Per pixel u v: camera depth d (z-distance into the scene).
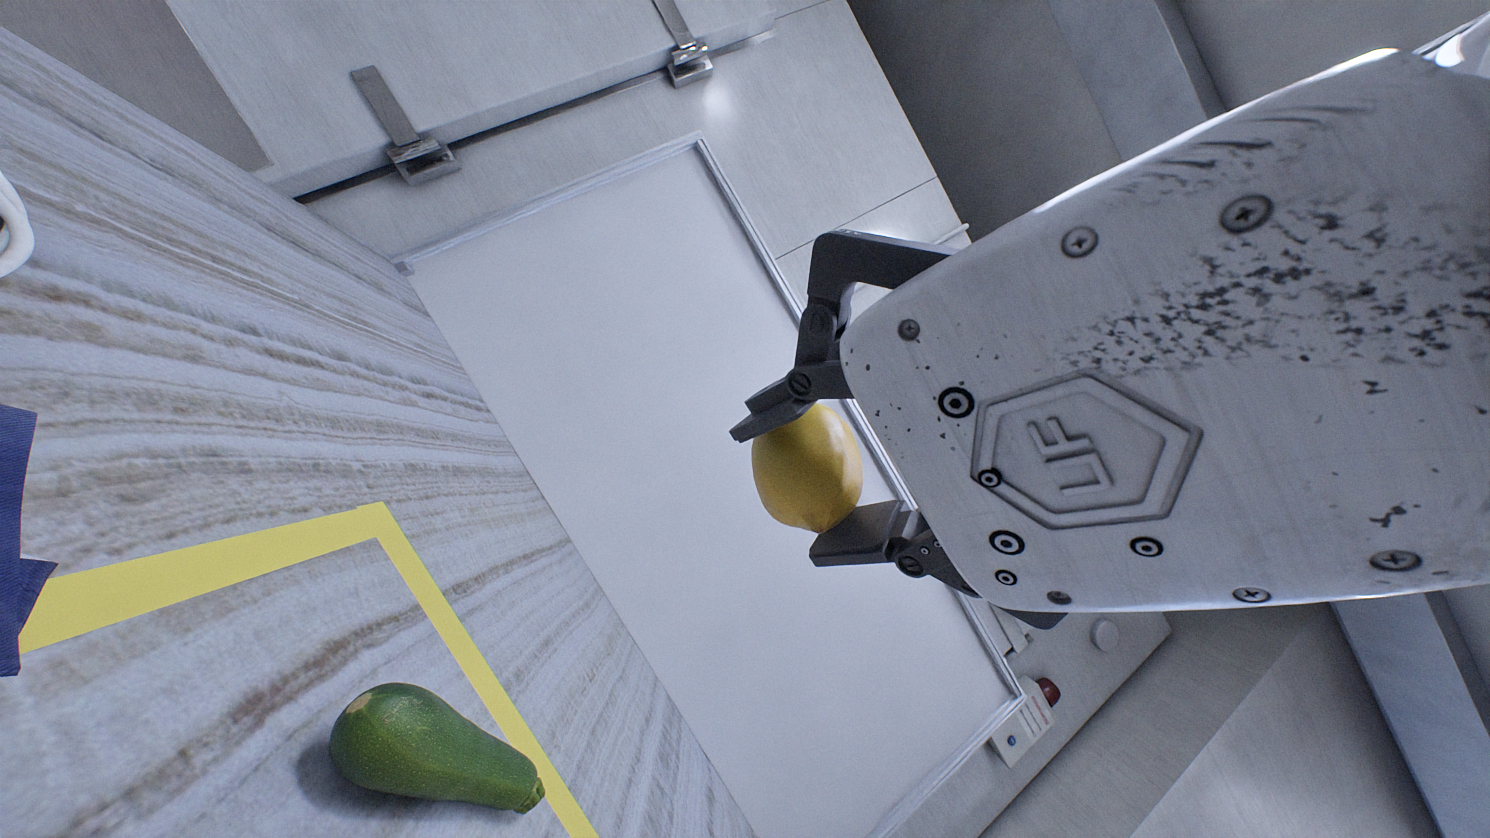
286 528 0.304
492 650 0.427
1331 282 0.058
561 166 1.018
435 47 0.901
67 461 0.219
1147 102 1.002
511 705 0.409
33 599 0.182
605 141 1.047
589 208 0.822
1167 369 0.071
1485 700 1.072
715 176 0.879
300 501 0.325
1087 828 1.109
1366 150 0.053
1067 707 1.297
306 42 0.844
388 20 0.881
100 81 0.762
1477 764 1.118
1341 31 0.776
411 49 0.889
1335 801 1.247
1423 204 0.052
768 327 0.887
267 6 0.831
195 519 0.256
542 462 0.767
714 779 0.765
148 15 0.783
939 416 0.098
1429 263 0.053
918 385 0.098
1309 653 1.254
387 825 0.260
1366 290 0.056
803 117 1.184
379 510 0.392
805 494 0.156
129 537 0.225
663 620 0.793
